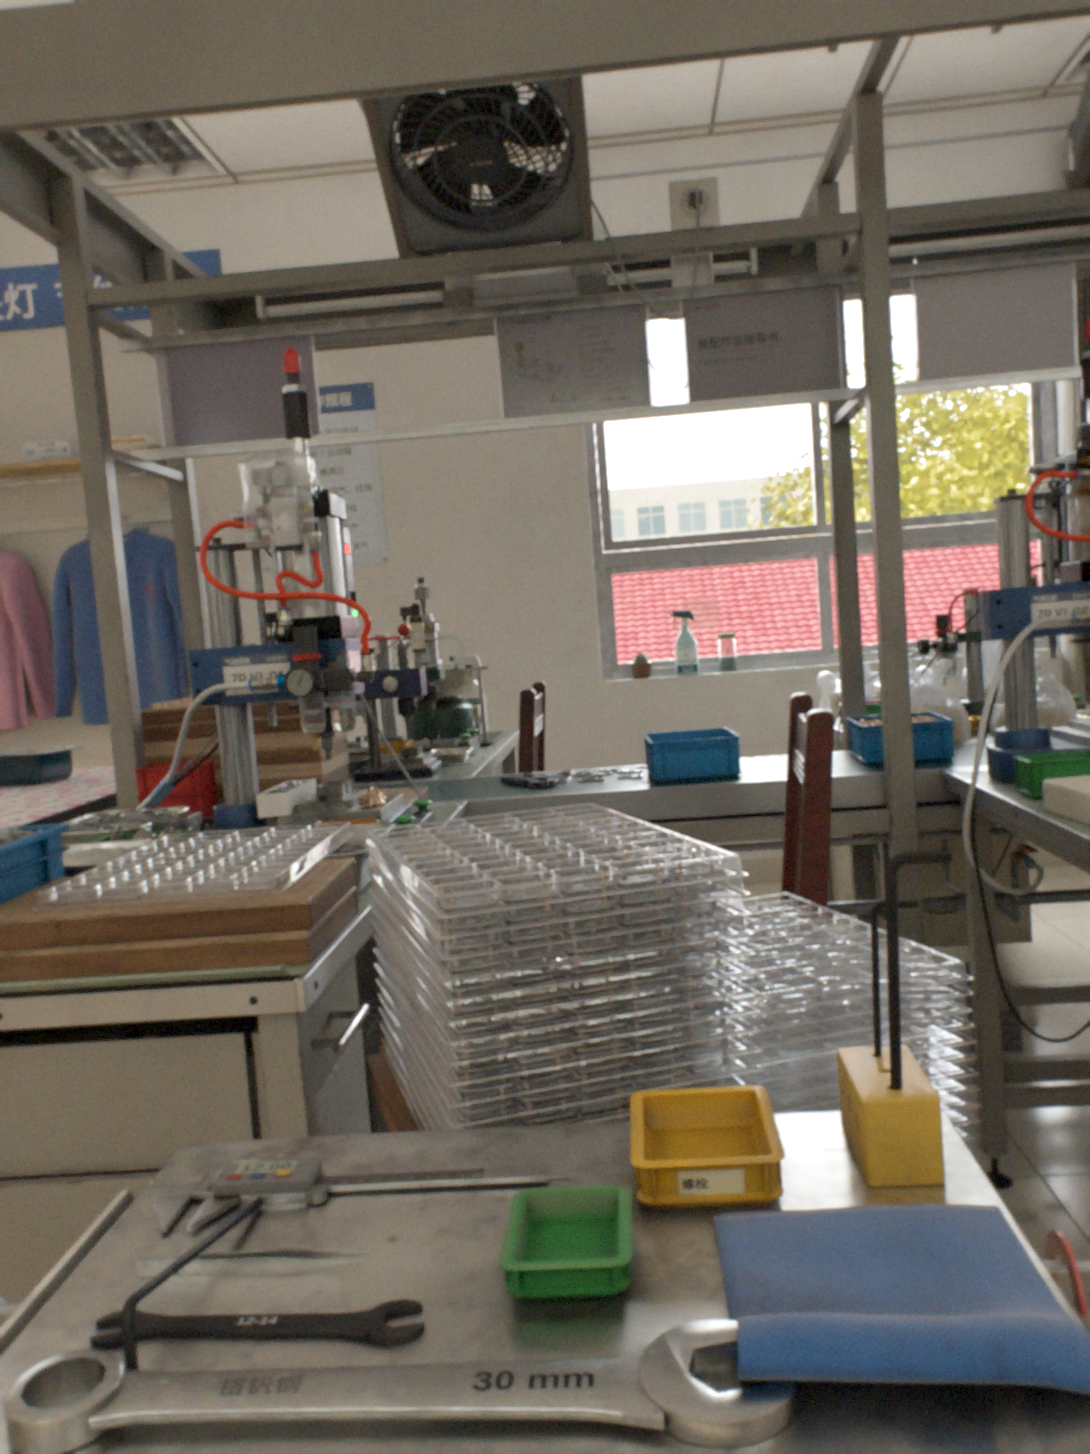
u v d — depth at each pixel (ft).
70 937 4.150
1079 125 6.970
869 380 7.238
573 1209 2.201
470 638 15.985
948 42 13.276
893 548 7.310
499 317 8.103
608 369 8.088
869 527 15.944
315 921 4.170
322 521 5.992
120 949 4.097
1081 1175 7.455
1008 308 7.925
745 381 8.040
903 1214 2.127
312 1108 4.043
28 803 8.711
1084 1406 1.644
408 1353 1.873
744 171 15.272
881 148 7.122
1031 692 6.882
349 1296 2.048
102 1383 1.764
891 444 7.260
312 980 3.966
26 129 5.860
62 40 5.757
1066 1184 7.356
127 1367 1.876
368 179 15.564
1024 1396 1.671
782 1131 2.560
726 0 5.559
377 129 6.714
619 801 7.696
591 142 15.183
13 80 5.787
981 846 7.212
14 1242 4.070
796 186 15.249
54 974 4.117
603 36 5.605
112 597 7.632
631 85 13.686
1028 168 15.065
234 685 5.881
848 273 7.929
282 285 7.411
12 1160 4.116
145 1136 4.081
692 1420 1.616
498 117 6.644
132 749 7.708
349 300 10.010
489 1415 1.678
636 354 8.068
